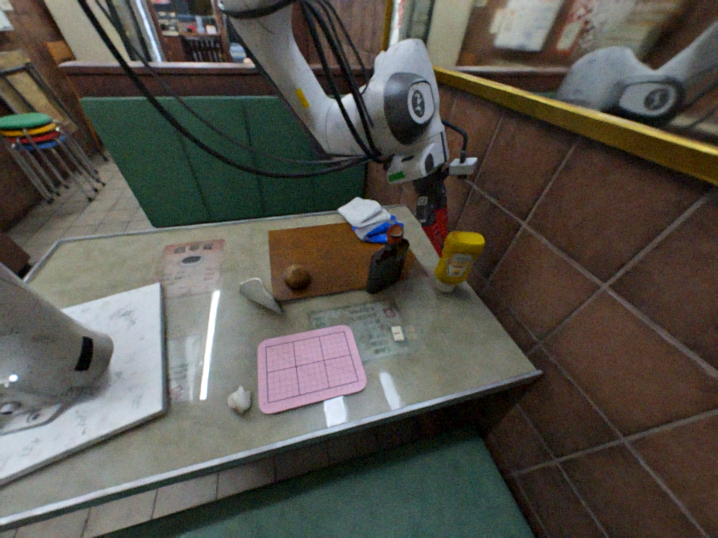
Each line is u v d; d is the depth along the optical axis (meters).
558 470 0.467
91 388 0.402
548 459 0.485
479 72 0.492
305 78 0.348
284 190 1.169
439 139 0.411
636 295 0.324
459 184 0.610
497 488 0.581
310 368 0.452
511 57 0.425
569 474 0.448
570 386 0.423
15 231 1.865
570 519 0.458
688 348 0.289
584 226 0.369
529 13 0.387
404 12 0.704
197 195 1.090
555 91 0.368
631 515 0.365
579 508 0.439
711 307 0.267
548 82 0.376
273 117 0.962
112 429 0.365
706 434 0.283
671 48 0.259
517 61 0.416
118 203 2.181
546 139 0.402
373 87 0.327
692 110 0.252
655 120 0.277
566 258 0.401
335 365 0.458
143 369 0.427
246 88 0.916
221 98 0.887
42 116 1.897
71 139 2.039
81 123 2.753
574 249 0.387
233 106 0.909
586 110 0.334
